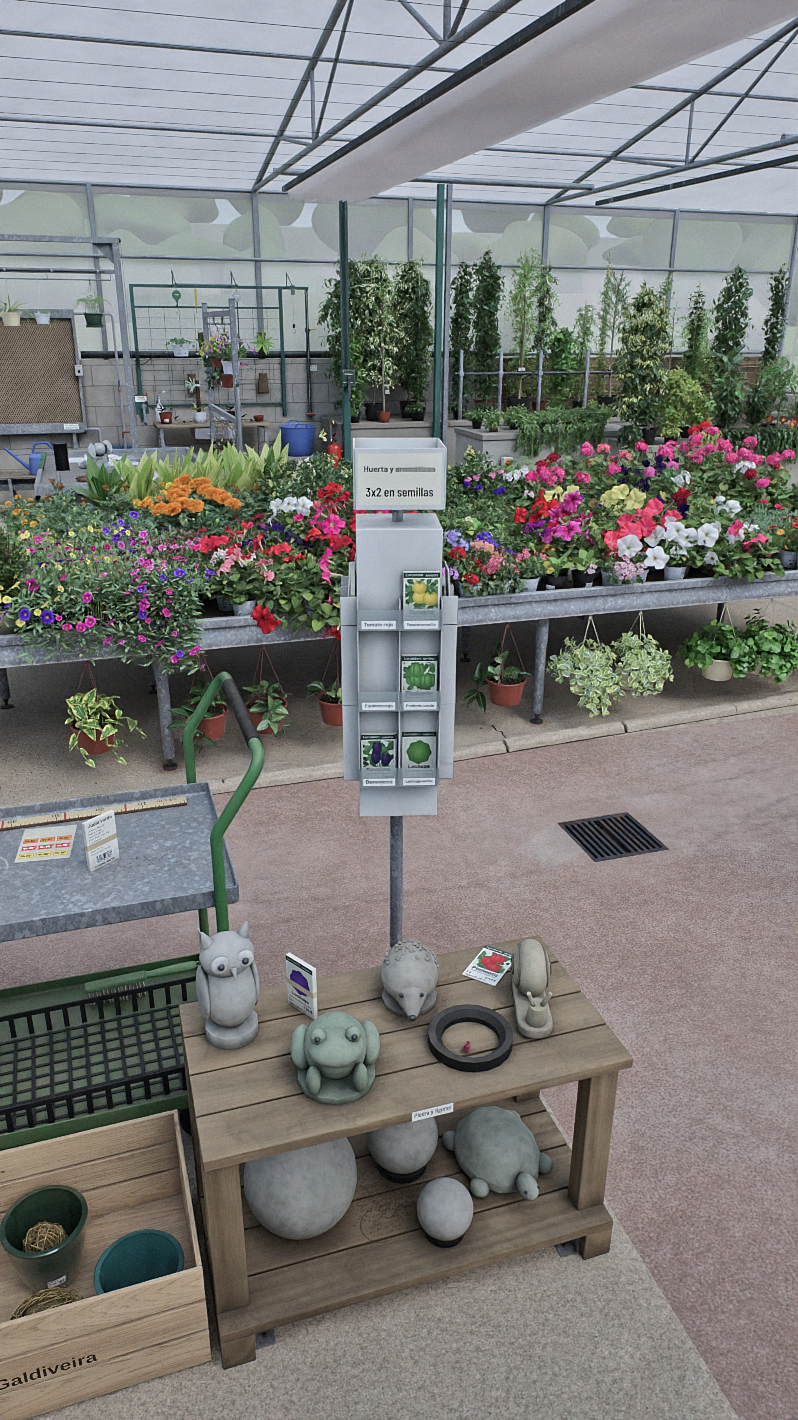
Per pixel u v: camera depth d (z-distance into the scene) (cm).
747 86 784.1
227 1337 168.0
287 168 810.7
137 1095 210.6
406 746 209.8
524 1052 175.3
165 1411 164.3
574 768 403.8
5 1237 178.2
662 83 769.2
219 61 693.5
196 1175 199.0
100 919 185.4
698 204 1088.5
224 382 711.3
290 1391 167.5
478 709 465.7
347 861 332.9
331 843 344.6
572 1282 186.8
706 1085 235.5
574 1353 173.9
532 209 1049.0
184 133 815.3
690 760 412.4
